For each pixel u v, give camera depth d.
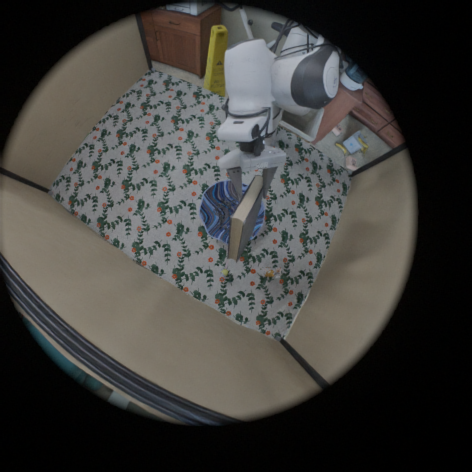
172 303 0.548
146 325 0.335
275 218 0.822
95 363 0.157
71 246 0.459
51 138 0.680
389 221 0.511
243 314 0.738
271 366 0.427
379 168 0.673
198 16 1.268
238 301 0.749
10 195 0.443
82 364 0.160
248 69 0.263
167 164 0.853
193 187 0.835
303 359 0.526
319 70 0.227
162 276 0.759
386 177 0.607
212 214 0.803
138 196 0.820
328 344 0.485
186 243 0.788
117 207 0.807
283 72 0.274
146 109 0.911
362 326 0.410
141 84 0.948
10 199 0.416
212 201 0.807
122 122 0.892
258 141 0.311
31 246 0.307
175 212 0.812
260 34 1.493
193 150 0.870
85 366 0.160
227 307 0.743
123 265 0.633
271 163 0.341
